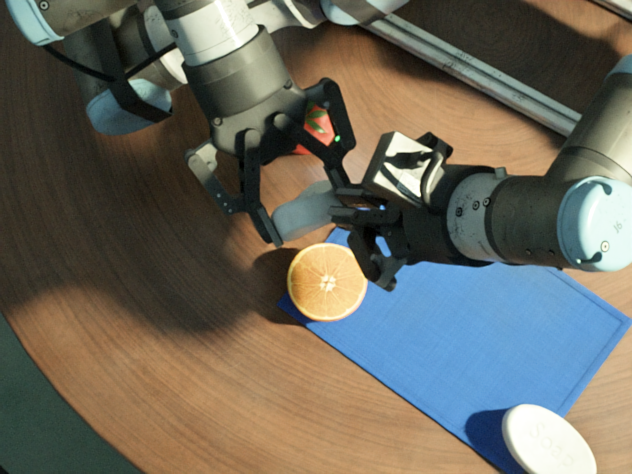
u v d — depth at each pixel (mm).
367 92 1649
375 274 1305
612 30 1648
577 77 1638
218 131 1380
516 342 1571
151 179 1641
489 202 1206
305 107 1392
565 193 1151
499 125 1631
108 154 1651
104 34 1526
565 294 1580
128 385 1589
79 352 1601
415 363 1573
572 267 1163
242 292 1605
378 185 1211
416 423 1561
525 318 1577
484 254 1227
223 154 1642
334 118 1398
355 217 1353
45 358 1601
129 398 1586
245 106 1353
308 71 1659
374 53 1659
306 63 1661
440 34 1659
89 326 1606
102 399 1587
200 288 1609
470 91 1642
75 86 1672
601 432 1547
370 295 1593
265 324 1595
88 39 1537
